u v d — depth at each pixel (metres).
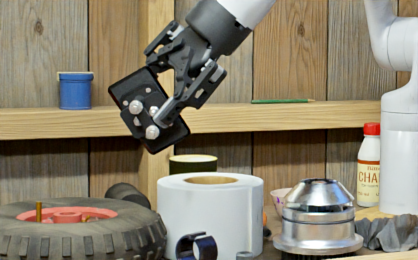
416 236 1.720
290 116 2.049
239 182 1.640
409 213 1.729
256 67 2.083
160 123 1.381
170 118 1.379
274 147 2.116
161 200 1.613
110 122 1.896
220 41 1.384
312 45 2.132
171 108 1.372
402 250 1.678
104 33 1.945
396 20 1.895
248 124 2.013
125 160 1.985
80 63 1.931
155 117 1.374
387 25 1.890
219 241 1.591
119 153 1.979
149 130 1.371
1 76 1.872
